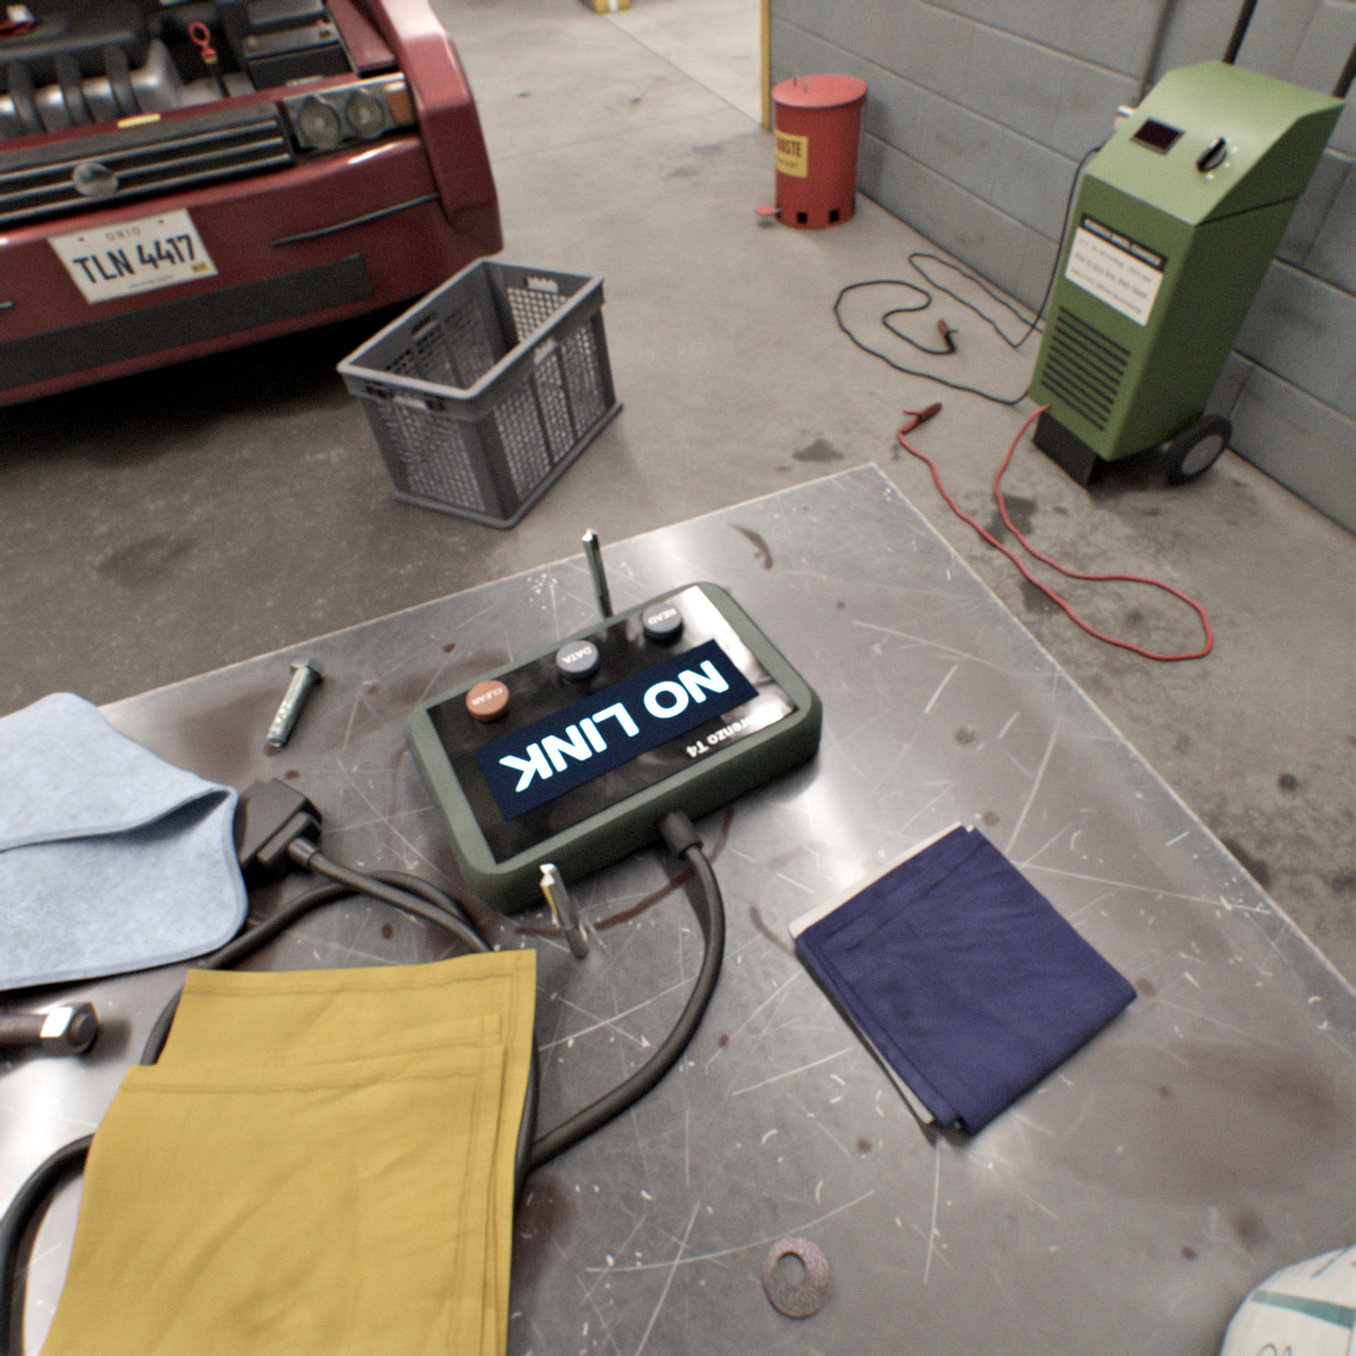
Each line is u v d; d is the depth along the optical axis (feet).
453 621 1.865
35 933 1.391
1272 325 5.833
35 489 7.505
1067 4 6.544
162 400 8.331
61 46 7.311
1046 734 1.546
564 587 1.905
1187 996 1.231
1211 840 1.384
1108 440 5.895
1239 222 4.824
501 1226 1.074
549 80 14.150
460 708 1.545
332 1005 1.322
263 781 1.553
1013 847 1.408
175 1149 1.160
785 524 1.980
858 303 8.404
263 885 1.480
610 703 1.521
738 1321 1.031
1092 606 5.566
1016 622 1.727
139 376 8.689
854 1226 1.085
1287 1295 0.887
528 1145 1.133
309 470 7.328
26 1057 1.317
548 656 1.609
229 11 8.041
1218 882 1.337
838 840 1.445
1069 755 1.513
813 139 8.891
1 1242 1.130
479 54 15.566
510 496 6.484
